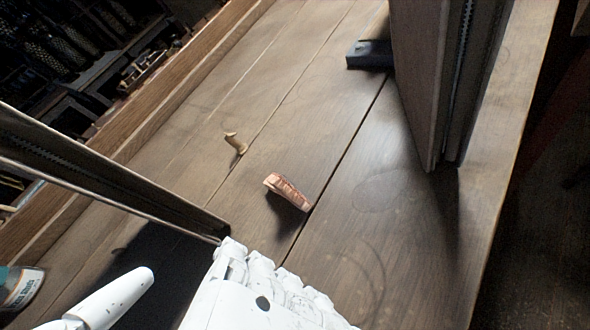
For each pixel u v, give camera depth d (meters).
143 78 0.895
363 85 0.348
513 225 0.827
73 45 1.950
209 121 0.471
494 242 0.822
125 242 0.371
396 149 0.268
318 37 0.479
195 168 0.403
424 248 0.204
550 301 0.696
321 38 0.472
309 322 0.085
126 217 0.406
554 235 0.770
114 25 1.754
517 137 0.223
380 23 0.375
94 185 0.174
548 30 0.273
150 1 2.045
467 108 0.166
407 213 0.225
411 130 0.270
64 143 0.156
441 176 0.232
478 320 0.734
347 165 0.283
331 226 0.249
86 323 0.076
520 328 0.690
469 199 0.211
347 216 0.248
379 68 0.354
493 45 0.120
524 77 0.253
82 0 1.708
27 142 0.143
